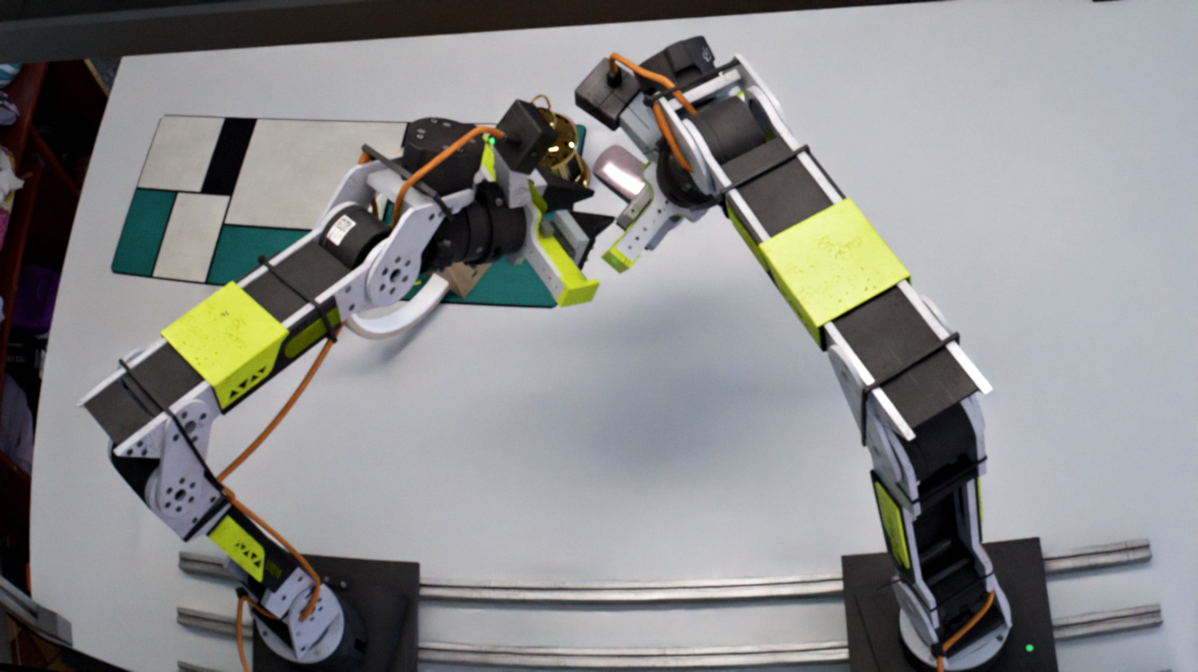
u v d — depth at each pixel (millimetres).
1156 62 1535
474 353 1271
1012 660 1020
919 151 1450
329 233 875
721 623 1083
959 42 1558
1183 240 1365
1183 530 1140
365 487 1159
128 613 1013
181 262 1325
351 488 1157
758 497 1171
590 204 1400
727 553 1131
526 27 262
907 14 1589
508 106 1493
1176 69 1527
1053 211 1394
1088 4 1599
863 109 1490
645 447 1205
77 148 1776
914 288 1330
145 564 1061
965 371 743
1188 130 1466
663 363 1269
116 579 1039
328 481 1160
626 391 1247
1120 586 1104
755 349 1281
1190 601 1089
